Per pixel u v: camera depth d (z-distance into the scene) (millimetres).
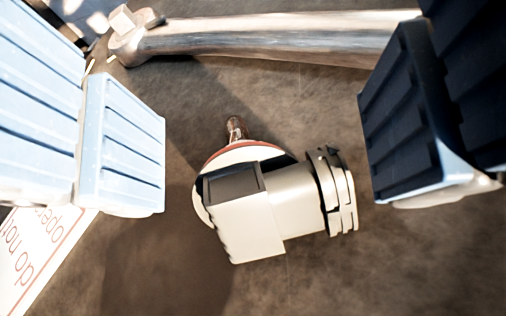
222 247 99
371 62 88
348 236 76
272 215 72
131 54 202
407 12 78
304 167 71
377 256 69
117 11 201
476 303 53
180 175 130
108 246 133
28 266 157
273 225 74
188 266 102
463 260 58
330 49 96
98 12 1086
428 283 60
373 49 84
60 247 149
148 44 186
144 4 273
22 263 162
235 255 80
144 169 64
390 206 73
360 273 70
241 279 89
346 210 67
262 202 71
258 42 121
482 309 52
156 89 179
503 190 59
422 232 65
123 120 58
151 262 113
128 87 202
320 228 74
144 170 63
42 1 1202
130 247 124
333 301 70
